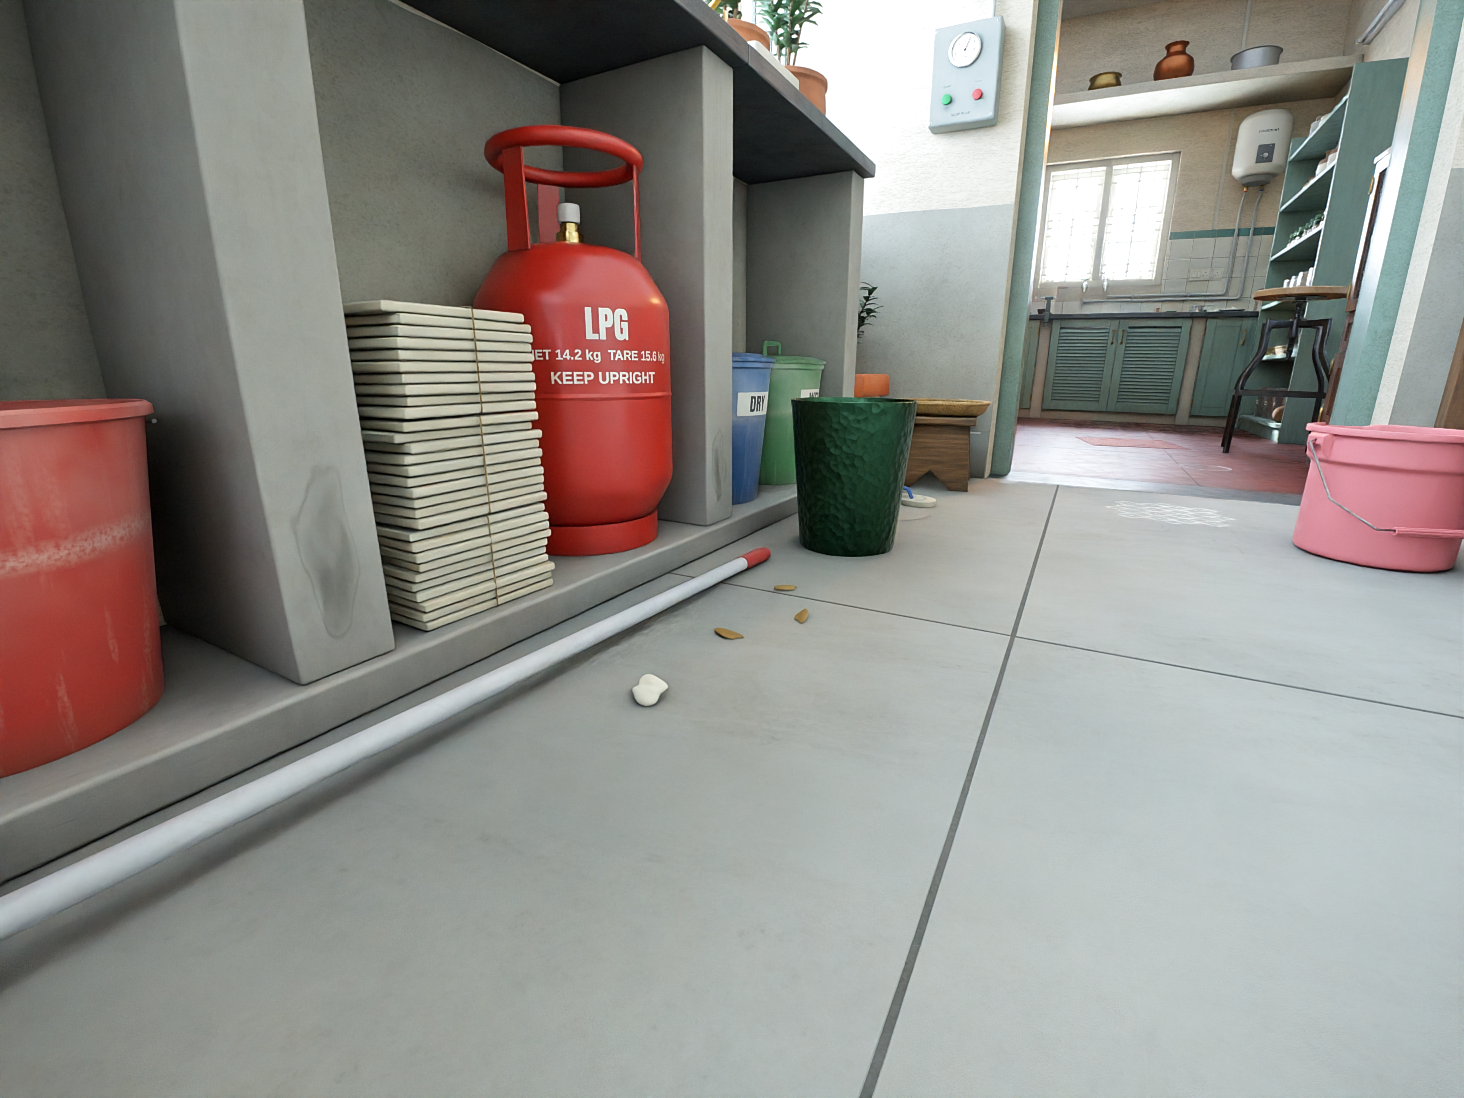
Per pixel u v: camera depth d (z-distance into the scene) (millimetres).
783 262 1781
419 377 663
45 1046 310
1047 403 5107
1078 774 554
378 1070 309
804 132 1379
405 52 889
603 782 541
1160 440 3483
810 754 584
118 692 508
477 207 1035
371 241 892
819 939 390
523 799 518
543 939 388
